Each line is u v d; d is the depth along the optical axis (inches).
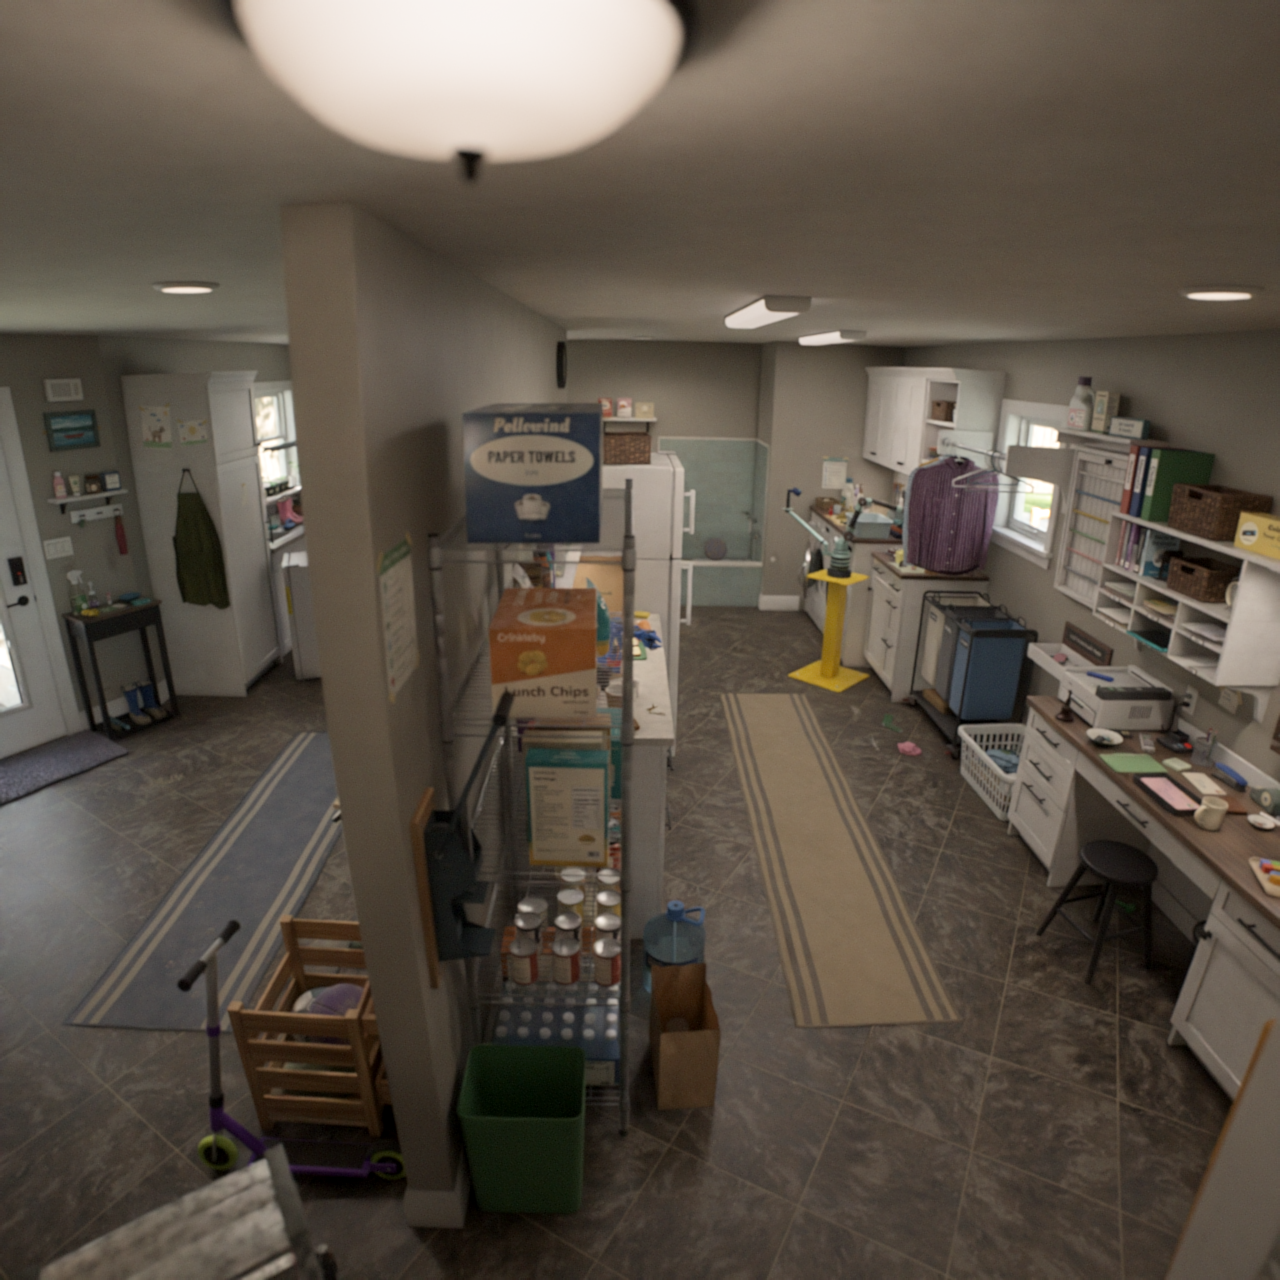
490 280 92.86
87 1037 98.23
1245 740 111.10
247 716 198.43
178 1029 100.53
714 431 304.06
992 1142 87.06
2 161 34.78
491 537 67.75
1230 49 21.96
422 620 68.46
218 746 181.93
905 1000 109.88
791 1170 84.51
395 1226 77.11
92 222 48.72
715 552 315.71
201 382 183.01
